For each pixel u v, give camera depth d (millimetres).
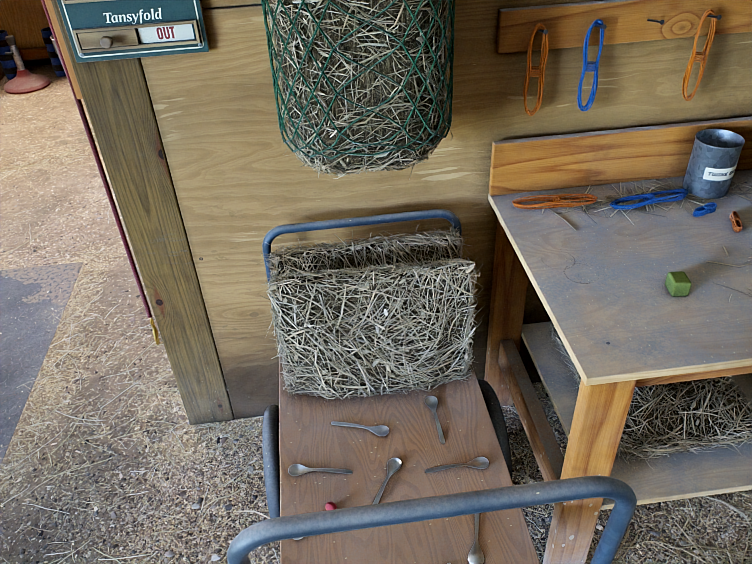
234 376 1929
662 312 1241
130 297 2575
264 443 1565
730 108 1592
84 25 1289
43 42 4689
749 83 1558
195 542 1719
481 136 1557
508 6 1382
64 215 3110
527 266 1378
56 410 2112
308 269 1521
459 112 1513
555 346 1760
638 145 1578
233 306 1773
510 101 1512
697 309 1243
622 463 1487
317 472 1442
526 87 1441
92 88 1380
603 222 1498
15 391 2188
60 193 3289
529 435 1666
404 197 1632
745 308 1239
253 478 1870
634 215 1515
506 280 1731
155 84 1391
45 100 4326
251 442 1972
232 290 1740
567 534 1451
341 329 1470
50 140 3810
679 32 1439
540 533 1694
